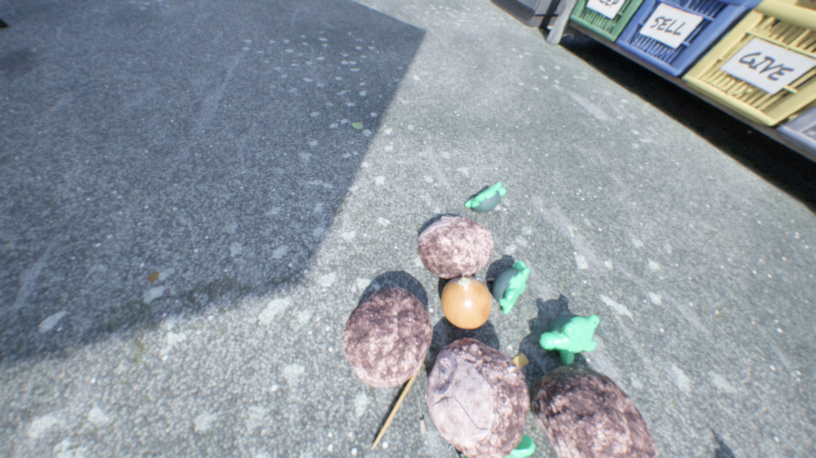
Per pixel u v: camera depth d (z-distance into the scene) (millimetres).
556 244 482
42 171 468
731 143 791
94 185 461
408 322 285
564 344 334
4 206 419
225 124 600
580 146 689
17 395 283
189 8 1008
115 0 984
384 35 1036
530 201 544
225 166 519
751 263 500
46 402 282
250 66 777
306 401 304
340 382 319
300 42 916
